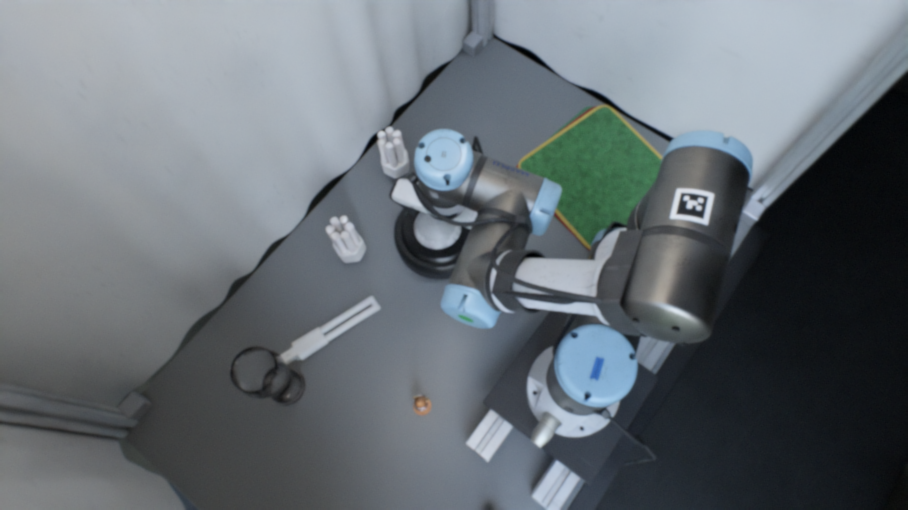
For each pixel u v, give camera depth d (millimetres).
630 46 948
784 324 1685
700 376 1638
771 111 869
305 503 853
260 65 730
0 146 520
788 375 1635
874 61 693
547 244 987
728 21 801
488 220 630
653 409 894
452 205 718
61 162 577
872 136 1894
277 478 866
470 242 637
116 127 604
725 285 960
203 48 638
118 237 697
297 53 767
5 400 648
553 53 1077
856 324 1681
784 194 1828
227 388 913
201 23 620
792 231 1784
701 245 470
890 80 677
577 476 820
